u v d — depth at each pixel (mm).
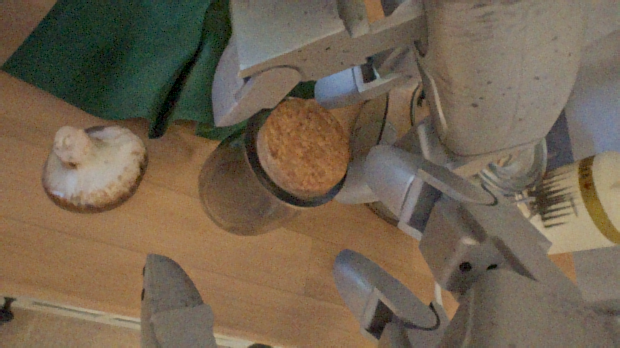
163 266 119
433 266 131
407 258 308
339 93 223
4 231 186
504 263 110
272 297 242
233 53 140
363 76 216
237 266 237
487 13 90
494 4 88
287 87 135
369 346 266
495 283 93
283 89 136
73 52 226
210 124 242
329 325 256
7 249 184
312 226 273
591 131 560
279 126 180
